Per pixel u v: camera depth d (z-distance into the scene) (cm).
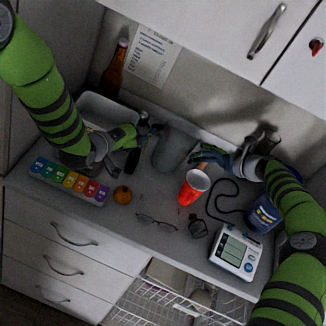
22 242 113.6
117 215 96.0
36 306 155.0
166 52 110.6
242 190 121.8
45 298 133.9
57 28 78.0
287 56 64.1
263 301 51.6
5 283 144.2
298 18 59.2
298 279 52.4
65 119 59.0
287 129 118.3
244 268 96.2
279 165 87.0
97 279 117.4
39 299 146.2
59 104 56.0
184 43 67.6
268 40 63.1
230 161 99.8
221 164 105.3
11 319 148.0
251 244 100.0
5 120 75.4
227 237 98.9
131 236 93.5
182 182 113.2
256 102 114.5
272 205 102.2
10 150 85.8
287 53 63.7
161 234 97.6
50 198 91.4
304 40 61.4
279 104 112.8
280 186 78.2
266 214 104.4
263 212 104.8
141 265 102.8
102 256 105.4
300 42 61.8
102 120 116.9
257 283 99.5
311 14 58.6
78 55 102.2
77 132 64.4
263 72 67.4
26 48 44.8
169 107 125.0
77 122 62.6
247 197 120.5
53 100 54.8
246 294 96.0
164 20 65.6
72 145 65.2
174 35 67.1
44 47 48.9
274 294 51.3
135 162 102.4
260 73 67.7
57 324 153.7
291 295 50.4
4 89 69.1
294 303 49.4
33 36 46.5
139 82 121.1
